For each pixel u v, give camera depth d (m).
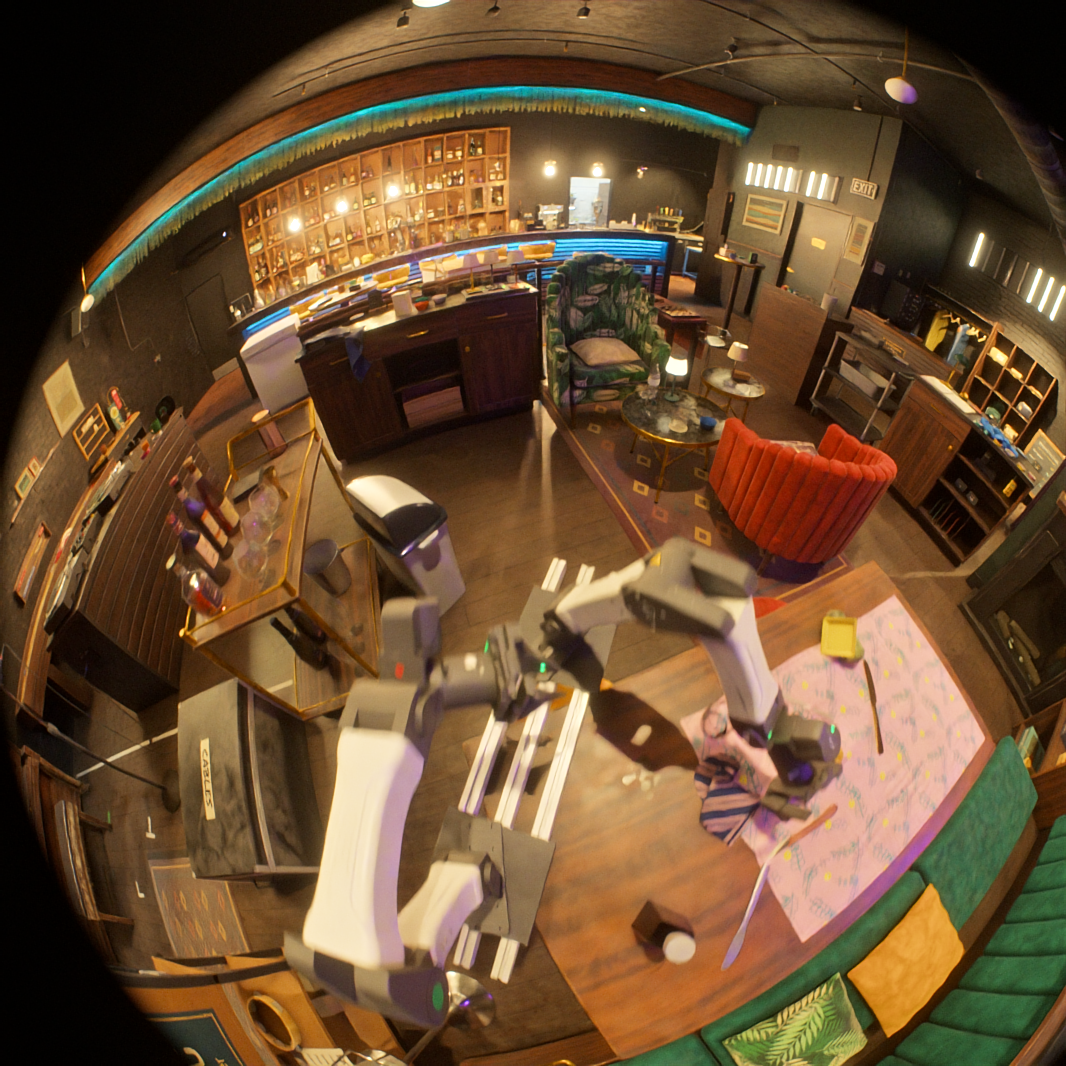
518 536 1.916
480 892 0.380
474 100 1.374
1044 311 1.733
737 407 2.878
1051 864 0.546
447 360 2.153
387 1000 0.117
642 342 2.284
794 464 1.333
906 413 2.068
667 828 0.613
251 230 1.980
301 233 2.597
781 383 3.068
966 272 2.463
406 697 0.285
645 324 2.164
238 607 0.646
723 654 0.434
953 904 0.671
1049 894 0.438
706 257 4.563
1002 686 1.645
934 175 1.436
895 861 0.564
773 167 2.595
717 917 0.521
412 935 0.225
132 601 0.865
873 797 0.646
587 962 0.464
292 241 2.711
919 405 1.948
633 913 0.522
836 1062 0.366
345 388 1.726
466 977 0.841
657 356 2.163
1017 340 2.361
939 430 1.877
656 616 0.421
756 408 2.915
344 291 1.822
